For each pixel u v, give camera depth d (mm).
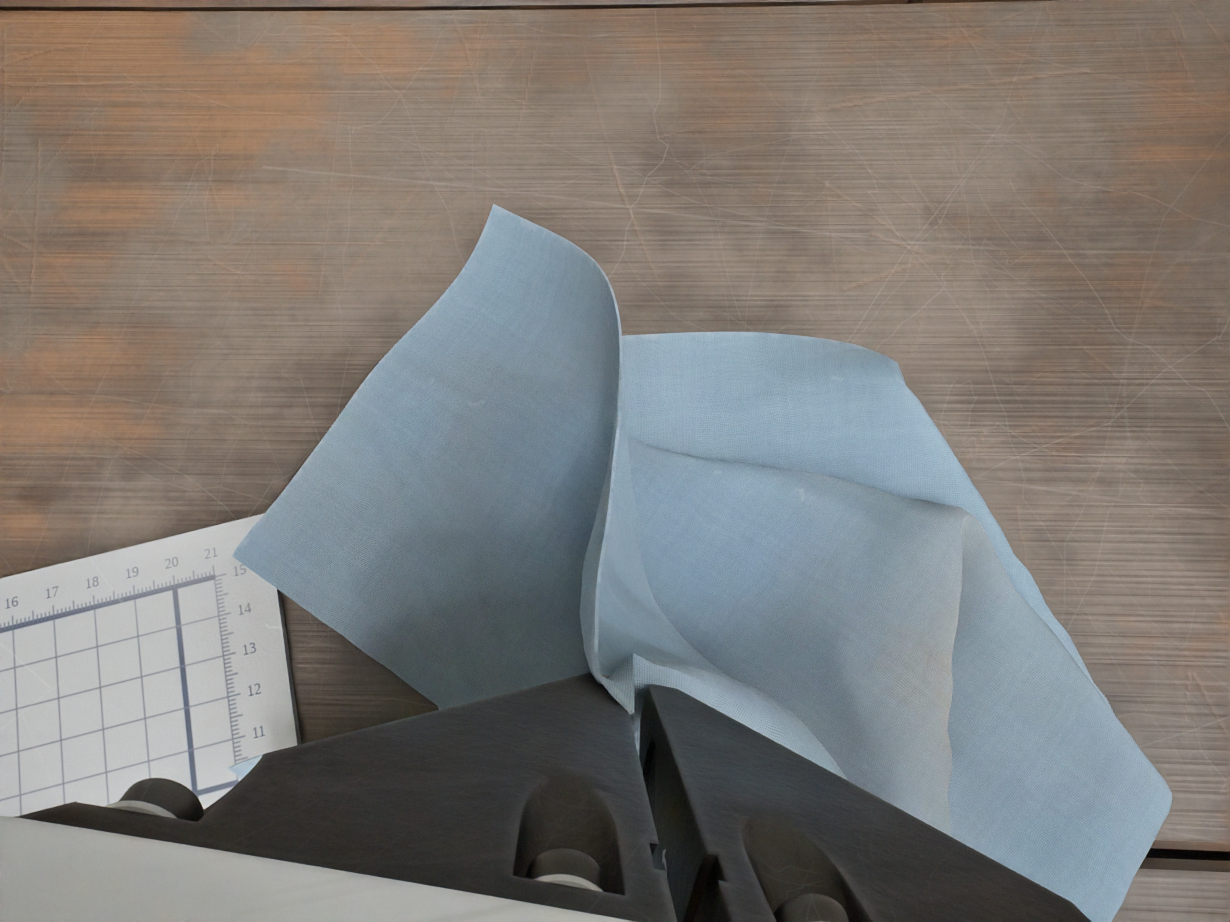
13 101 268
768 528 210
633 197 251
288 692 213
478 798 69
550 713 95
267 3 277
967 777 196
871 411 218
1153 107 253
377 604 218
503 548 219
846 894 67
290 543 221
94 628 219
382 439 229
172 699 213
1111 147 250
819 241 245
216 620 218
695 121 257
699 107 259
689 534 214
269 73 268
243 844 55
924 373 233
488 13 271
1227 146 249
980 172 249
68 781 209
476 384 228
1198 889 197
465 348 234
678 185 252
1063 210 245
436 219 252
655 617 185
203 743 210
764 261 244
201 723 212
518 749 82
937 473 216
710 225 248
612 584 176
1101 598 215
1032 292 239
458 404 227
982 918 66
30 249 253
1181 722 207
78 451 236
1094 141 251
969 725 199
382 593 218
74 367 243
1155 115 252
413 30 270
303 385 239
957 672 202
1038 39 261
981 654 201
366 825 61
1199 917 195
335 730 213
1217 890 197
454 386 229
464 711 90
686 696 115
